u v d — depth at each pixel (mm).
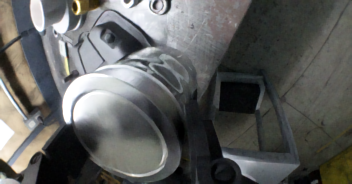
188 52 234
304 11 534
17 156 363
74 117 61
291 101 1016
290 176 1781
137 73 55
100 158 73
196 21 193
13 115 334
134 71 56
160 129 51
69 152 64
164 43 238
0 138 263
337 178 844
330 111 835
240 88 920
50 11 154
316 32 569
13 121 337
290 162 362
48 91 522
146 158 63
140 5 201
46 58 438
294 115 1084
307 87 860
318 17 493
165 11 194
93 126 60
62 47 323
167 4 184
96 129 61
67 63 387
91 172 622
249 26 807
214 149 53
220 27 186
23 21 239
